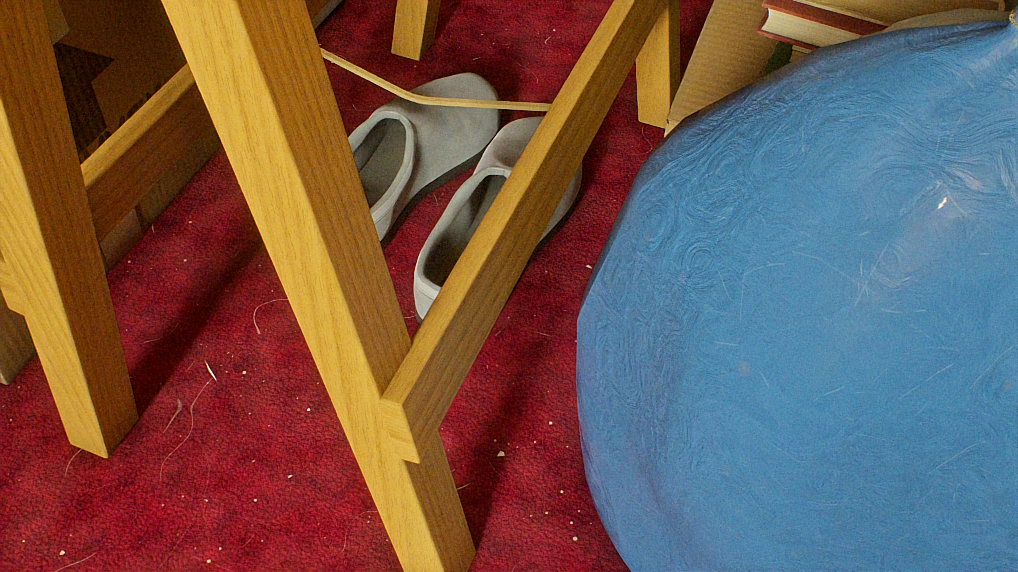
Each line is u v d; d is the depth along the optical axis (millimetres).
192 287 846
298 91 392
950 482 426
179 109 674
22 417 756
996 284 380
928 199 383
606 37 723
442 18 1121
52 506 707
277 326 821
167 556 684
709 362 438
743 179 439
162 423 756
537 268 872
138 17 789
